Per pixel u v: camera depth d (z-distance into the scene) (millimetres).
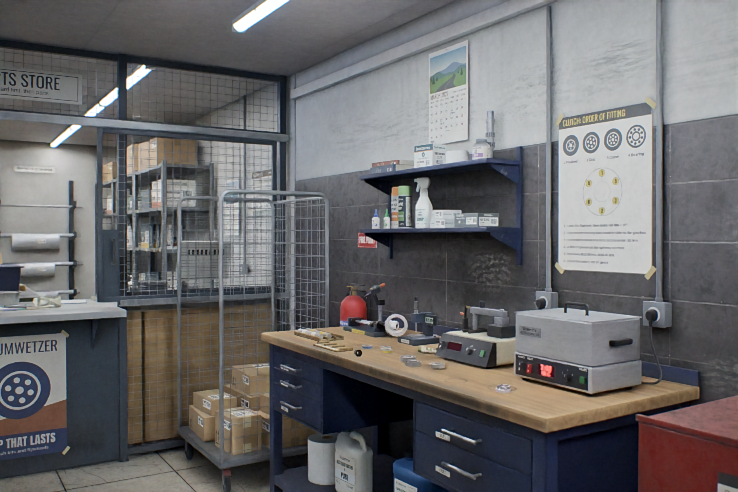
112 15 3443
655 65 2336
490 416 2040
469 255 3156
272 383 3370
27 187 8026
